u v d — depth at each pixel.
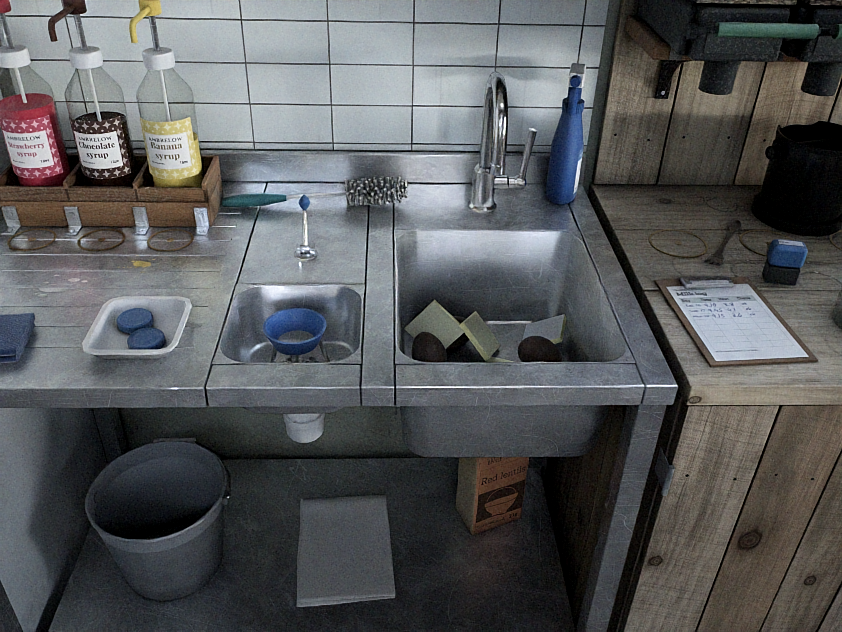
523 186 1.410
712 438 1.093
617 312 1.165
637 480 1.132
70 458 1.701
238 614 1.558
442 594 1.609
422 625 1.549
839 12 1.094
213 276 1.219
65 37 1.356
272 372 1.026
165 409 1.851
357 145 1.488
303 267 1.248
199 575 1.570
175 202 1.319
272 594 1.599
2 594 1.269
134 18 1.119
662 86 1.421
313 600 1.583
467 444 1.153
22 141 1.263
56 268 1.224
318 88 1.423
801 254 1.206
